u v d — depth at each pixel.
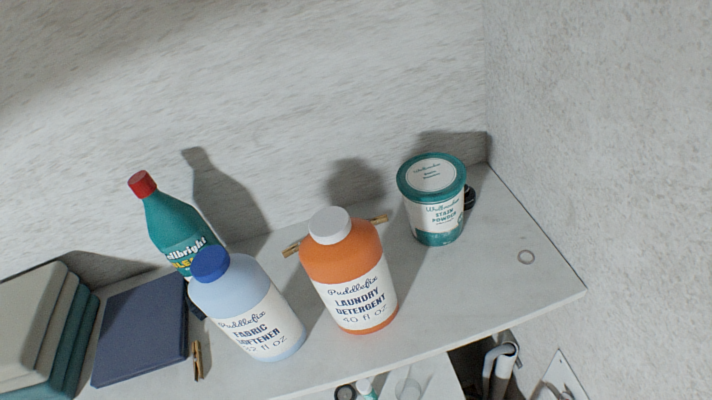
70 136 0.504
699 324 0.276
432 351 0.473
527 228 0.579
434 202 0.517
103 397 0.519
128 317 0.609
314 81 0.546
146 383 0.526
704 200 0.247
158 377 0.531
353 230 0.403
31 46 0.406
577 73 0.366
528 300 0.487
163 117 0.526
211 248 0.410
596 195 0.402
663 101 0.262
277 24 0.479
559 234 0.519
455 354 1.357
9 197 0.537
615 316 0.421
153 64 0.472
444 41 0.546
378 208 0.701
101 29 0.423
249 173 0.628
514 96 0.525
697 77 0.221
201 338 0.572
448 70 0.580
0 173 0.505
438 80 0.589
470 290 0.524
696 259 0.269
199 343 0.560
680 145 0.258
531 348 0.772
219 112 0.544
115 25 0.425
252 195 0.660
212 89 0.518
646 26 0.252
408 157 0.681
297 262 0.649
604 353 0.466
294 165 0.638
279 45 0.499
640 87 0.283
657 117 0.275
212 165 0.601
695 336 0.284
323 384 0.473
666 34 0.235
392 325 0.515
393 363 0.473
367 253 0.404
